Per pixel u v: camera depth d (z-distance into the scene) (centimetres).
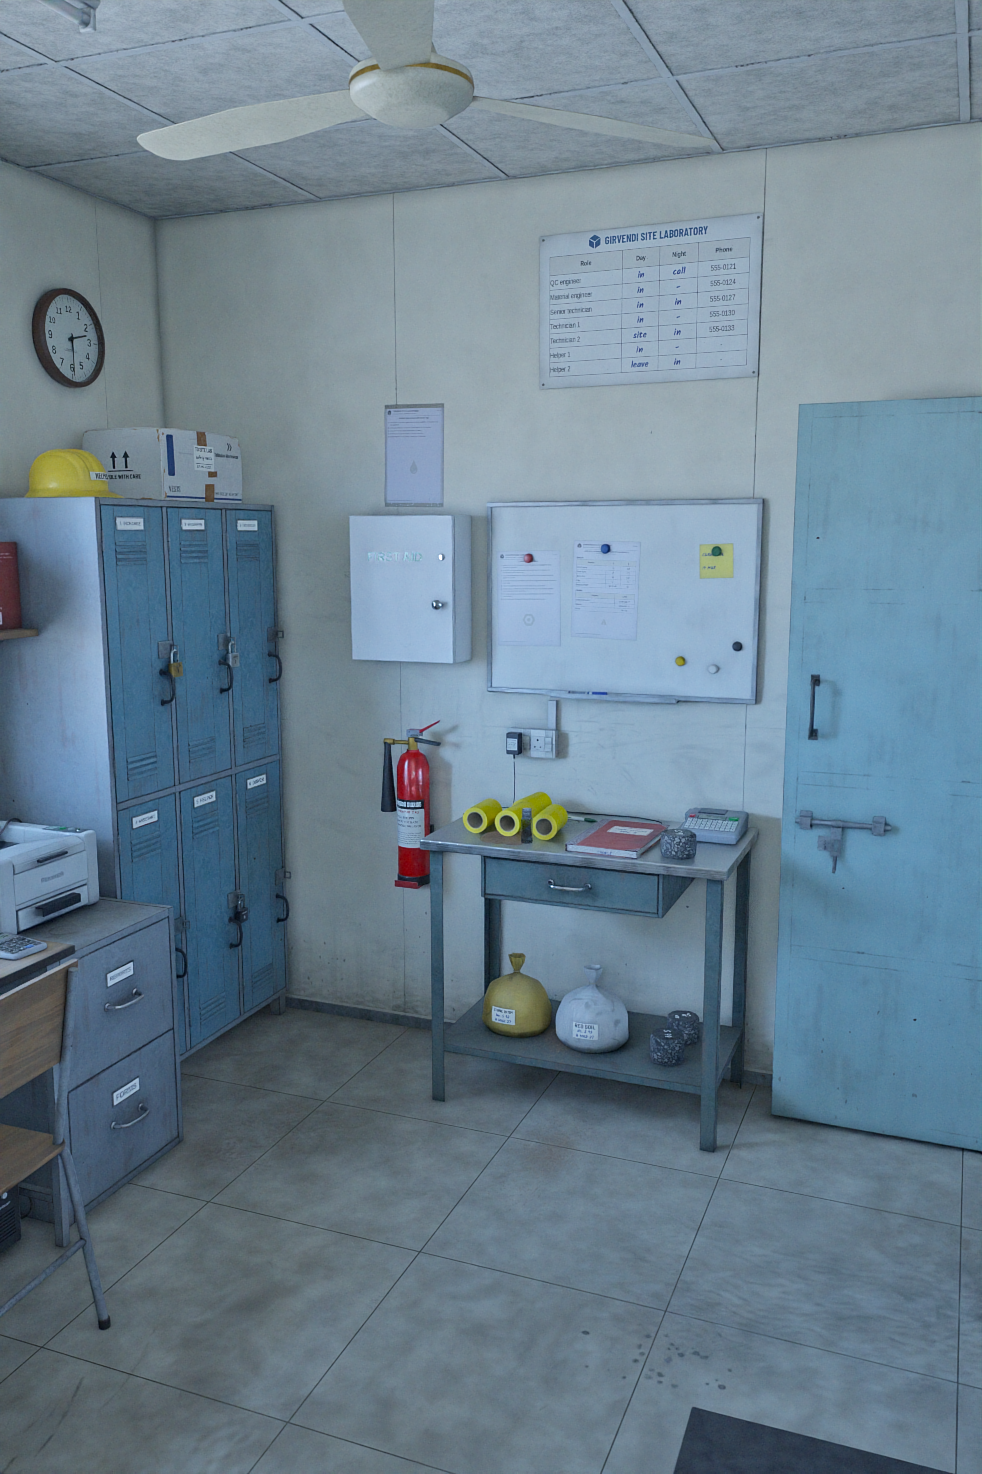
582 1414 236.6
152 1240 294.9
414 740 393.8
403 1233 297.3
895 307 329.1
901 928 333.3
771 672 356.3
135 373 405.5
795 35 261.6
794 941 345.0
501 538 379.9
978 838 322.2
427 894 411.0
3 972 265.2
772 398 344.5
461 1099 367.4
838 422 319.3
